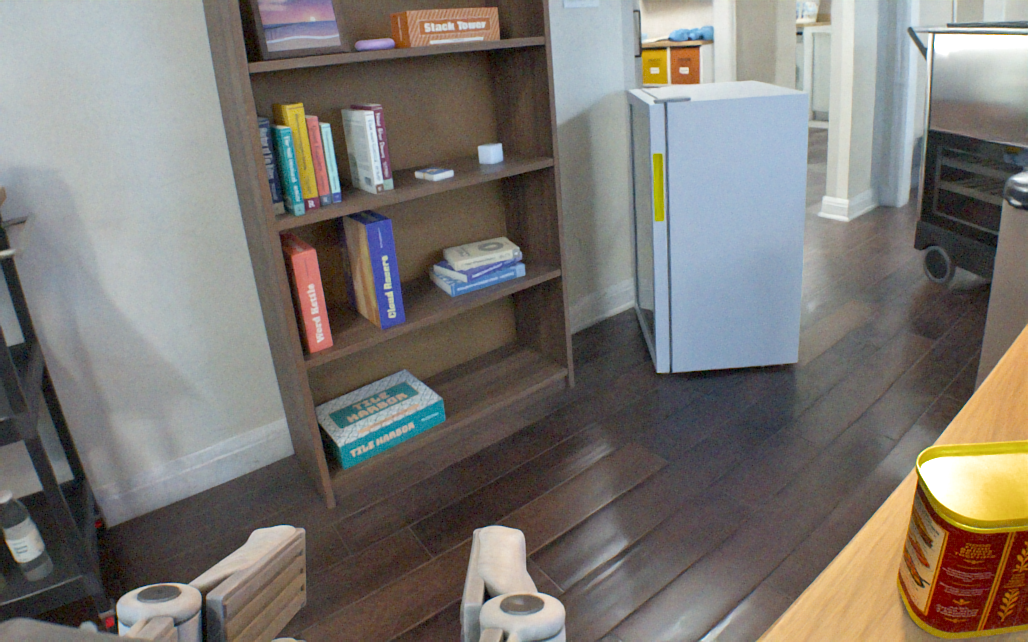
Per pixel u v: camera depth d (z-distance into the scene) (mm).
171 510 1474
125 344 1398
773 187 1770
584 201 2227
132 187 1360
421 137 1764
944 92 2230
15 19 1162
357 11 1592
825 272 2611
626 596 1171
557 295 1852
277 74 1498
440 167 1725
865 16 3052
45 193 1251
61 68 1232
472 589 119
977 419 443
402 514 1440
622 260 2403
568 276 2240
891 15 3185
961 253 2239
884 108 3332
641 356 2070
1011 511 257
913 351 1931
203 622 116
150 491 1463
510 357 1992
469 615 113
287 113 1301
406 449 1583
